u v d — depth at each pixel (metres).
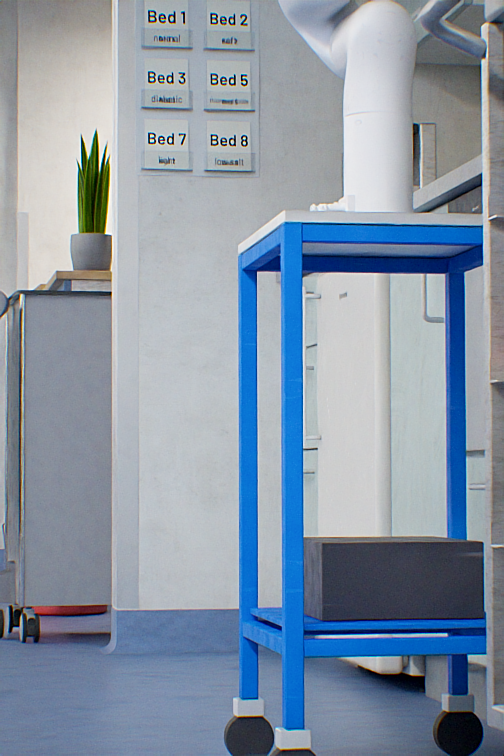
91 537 5.032
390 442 3.768
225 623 4.723
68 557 5.017
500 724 2.169
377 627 2.543
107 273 6.710
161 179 4.751
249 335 2.882
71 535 5.021
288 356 2.530
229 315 4.763
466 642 2.550
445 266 2.936
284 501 2.521
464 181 3.176
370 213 2.556
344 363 4.036
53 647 4.854
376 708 3.538
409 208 2.728
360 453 3.889
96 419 5.049
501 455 2.217
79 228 6.867
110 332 5.068
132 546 4.695
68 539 5.019
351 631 2.887
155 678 4.086
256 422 2.878
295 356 2.531
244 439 2.874
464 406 2.929
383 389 3.771
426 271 2.931
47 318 5.035
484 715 3.364
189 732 3.209
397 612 2.594
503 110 2.236
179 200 4.756
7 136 9.046
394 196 2.710
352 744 3.057
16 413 5.151
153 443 4.717
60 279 6.692
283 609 2.524
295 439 2.526
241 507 2.869
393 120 2.714
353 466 3.949
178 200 4.755
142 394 4.718
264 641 2.672
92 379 5.052
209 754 2.950
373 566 2.592
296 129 4.813
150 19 4.754
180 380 4.735
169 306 4.739
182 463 4.726
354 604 2.585
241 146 4.776
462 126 4.885
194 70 4.773
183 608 4.710
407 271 2.926
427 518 3.489
